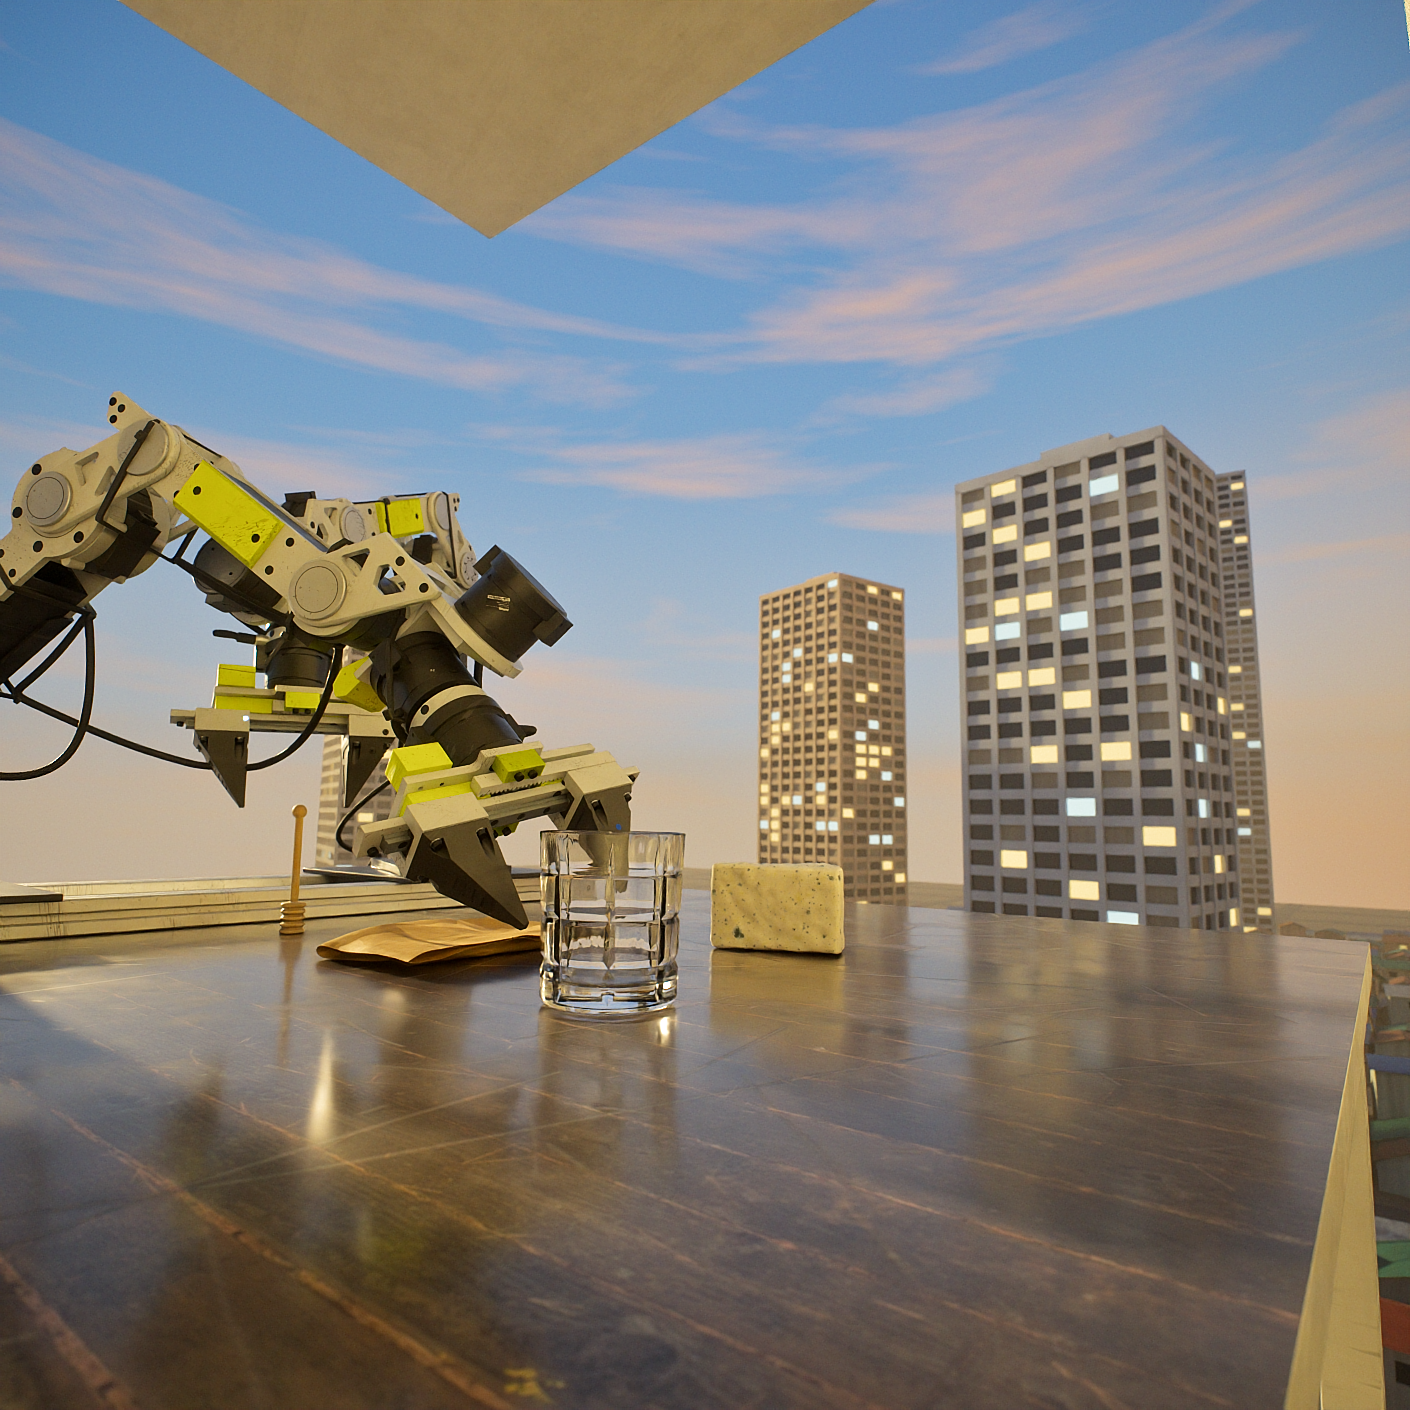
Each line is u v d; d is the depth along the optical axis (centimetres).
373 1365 16.4
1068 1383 16.2
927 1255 21.1
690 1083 34.7
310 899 86.2
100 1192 23.6
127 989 50.4
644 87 175.3
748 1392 15.9
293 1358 16.6
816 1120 30.6
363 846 47.6
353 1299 18.7
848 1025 45.1
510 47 166.4
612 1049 39.6
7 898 65.6
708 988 54.4
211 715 75.2
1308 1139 29.3
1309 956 71.7
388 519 92.7
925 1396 15.8
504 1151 27.2
